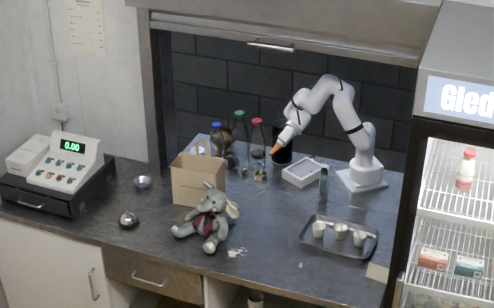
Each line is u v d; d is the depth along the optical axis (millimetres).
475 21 2114
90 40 2996
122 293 3030
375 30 2319
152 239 2733
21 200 2893
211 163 2929
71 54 3081
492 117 1793
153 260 2661
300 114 2992
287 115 3007
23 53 3130
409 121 4189
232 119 4669
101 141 2966
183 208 2915
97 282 2887
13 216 2861
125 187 3049
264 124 4586
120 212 2888
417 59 2401
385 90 4138
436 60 1842
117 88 3079
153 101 2929
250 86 4479
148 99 2934
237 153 3299
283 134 2968
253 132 4651
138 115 3112
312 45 2521
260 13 2446
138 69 2984
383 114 4223
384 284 2500
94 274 2867
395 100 4146
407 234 2078
